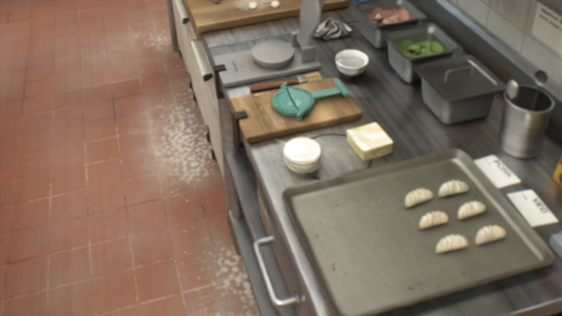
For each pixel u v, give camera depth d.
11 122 3.075
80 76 3.415
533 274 1.130
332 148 1.466
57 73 3.454
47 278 2.236
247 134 1.496
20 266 2.288
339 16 2.043
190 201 2.534
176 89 3.253
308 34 1.755
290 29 1.985
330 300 1.082
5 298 2.169
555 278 1.120
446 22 1.885
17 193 2.629
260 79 1.731
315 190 1.338
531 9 1.541
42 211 2.528
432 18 1.961
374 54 1.824
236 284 2.169
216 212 2.472
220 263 2.251
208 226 2.412
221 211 2.475
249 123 1.533
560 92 1.453
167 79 3.342
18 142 2.935
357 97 1.641
